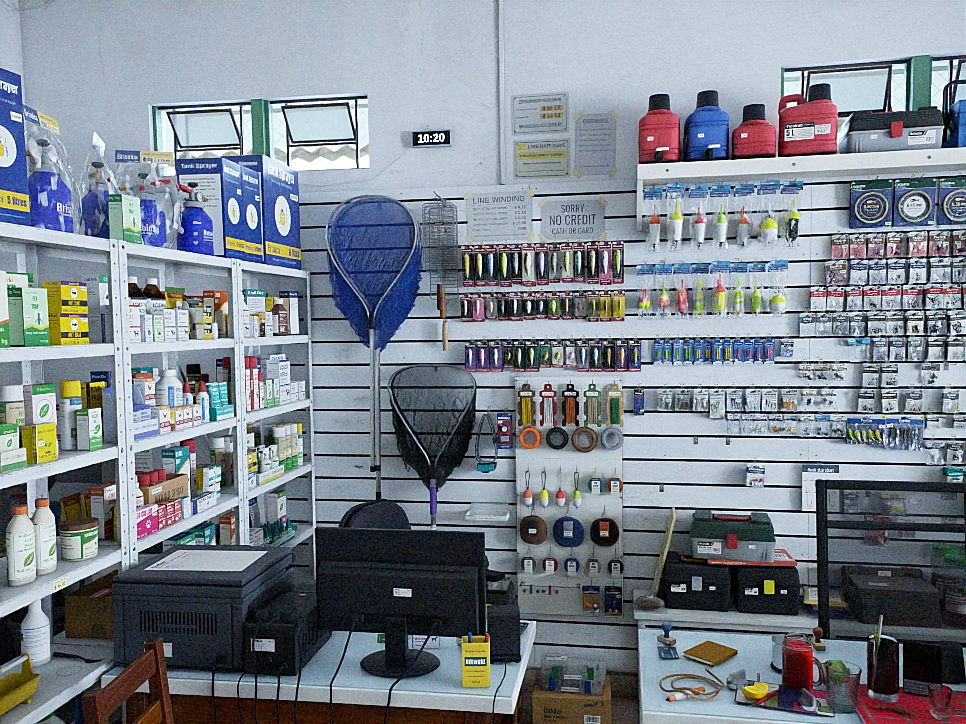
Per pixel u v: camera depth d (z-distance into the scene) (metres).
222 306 3.475
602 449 3.816
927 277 3.565
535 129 3.817
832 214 3.611
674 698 2.161
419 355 3.951
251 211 3.470
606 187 3.762
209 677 2.371
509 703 2.203
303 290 4.003
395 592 2.372
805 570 3.718
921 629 2.727
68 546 2.387
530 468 3.877
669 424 3.777
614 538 3.789
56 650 2.556
